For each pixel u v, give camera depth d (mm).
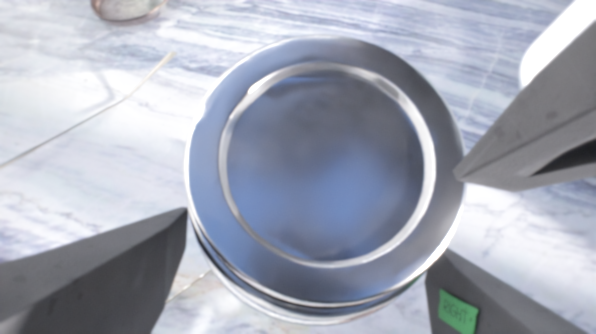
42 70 326
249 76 80
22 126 299
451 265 89
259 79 80
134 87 312
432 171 77
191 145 76
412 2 340
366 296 70
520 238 239
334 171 78
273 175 77
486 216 247
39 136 294
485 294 76
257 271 71
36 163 283
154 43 333
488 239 240
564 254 234
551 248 236
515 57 306
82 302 63
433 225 74
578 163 51
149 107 302
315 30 330
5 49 340
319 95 82
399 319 222
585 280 226
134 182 272
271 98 81
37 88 317
